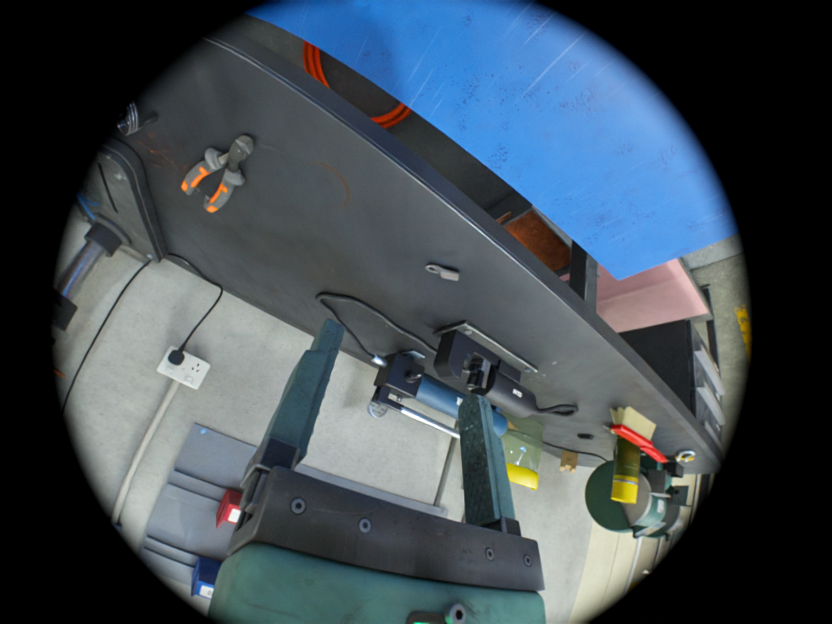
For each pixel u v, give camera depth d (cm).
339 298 64.9
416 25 21.8
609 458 118.2
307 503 8.0
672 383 90.1
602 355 52.6
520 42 20.6
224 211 51.4
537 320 50.1
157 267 80.4
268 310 90.8
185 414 76.9
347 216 42.9
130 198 49.2
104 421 66.2
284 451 9.5
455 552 9.4
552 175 29.8
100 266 72.4
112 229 61.7
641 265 35.3
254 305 91.0
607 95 21.5
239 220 52.5
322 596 6.6
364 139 31.3
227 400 83.1
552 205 32.9
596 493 92.7
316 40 24.8
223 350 85.4
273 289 75.2
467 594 8.5
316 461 91.7
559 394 74.8
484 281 45.8
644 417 69.9
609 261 36.7
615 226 32.1
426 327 66.0
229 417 82.4
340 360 102.8
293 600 6.2
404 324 68.3
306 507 7.9
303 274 62.9
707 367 93.0
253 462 9.1
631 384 58.2
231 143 36.8
